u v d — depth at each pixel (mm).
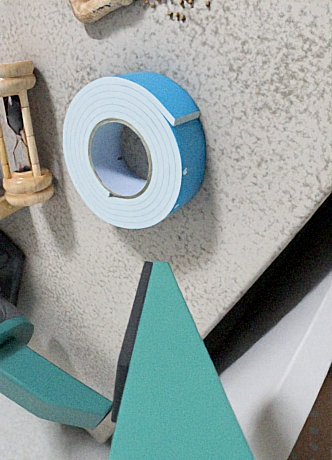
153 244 242
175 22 173
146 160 218
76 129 205
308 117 158
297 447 301
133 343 61
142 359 56
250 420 129
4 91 219
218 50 168
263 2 147
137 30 186
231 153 186
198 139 186
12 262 333
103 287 290
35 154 244
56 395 303
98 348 333
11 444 405
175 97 177
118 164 223
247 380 190
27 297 371
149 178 190
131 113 180
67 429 441
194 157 185
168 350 59
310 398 135
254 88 166
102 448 441
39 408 310
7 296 369
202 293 236
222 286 224
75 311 329
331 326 166
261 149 177
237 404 166
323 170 164
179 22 172
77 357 363
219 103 179
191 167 185
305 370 143
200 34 169
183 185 184
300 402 132
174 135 172
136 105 176
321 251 328
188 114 177
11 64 213
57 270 318
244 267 210
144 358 57
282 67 155
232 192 195
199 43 171
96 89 185
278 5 144
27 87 226
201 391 52
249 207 193
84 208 265
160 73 189
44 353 404
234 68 167
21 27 229
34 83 231
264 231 194
